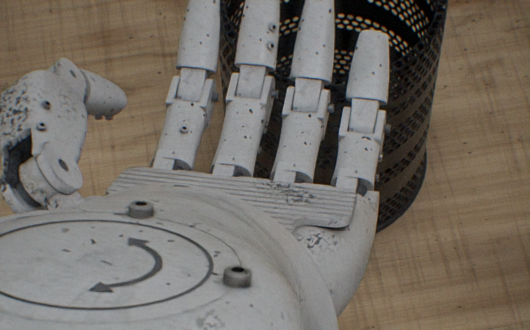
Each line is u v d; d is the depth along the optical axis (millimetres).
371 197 408
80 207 266
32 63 701
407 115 570
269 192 378
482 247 640
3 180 356
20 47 707
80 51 704
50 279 229
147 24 711
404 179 622
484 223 646
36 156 351
